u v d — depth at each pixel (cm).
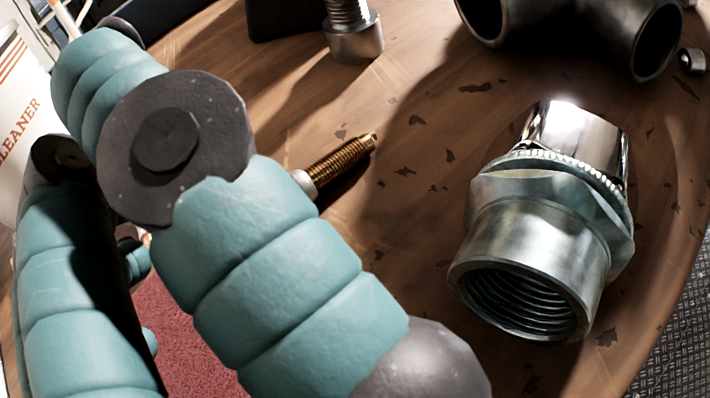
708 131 11.5
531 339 8.7
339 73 18.8
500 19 16.6
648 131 12.6
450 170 14.0
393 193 14.1
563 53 16.3
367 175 14.8
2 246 19.8
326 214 14.2
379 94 17.2
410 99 16.6
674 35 11.0
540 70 15.9
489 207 8.6
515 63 16.5
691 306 68.6
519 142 8.3
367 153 14.6
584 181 7.3
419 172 14.3
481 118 15.1
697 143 11.4
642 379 64.8
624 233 6.7
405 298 11.8
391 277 12.3
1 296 16.8
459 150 14.4
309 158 16.0
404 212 13.5
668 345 66.3
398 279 12.2
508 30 13.5
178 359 11.2
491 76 16.3
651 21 12.2
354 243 13.3
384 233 13.2
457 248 12.3
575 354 9.2
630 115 13.3
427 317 11.3
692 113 12.3
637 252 10.2
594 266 6.7
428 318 11.2
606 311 9.6
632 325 9.0
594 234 6.9
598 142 7.6
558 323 8.3
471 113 15.3
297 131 17.1
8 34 12.7
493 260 7.2
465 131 14.9
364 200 14.2
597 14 12.0
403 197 13.9
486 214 8.5
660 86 13.7
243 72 21.1
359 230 13.5
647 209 10.9
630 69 11.8
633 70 11.9
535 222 7.2
